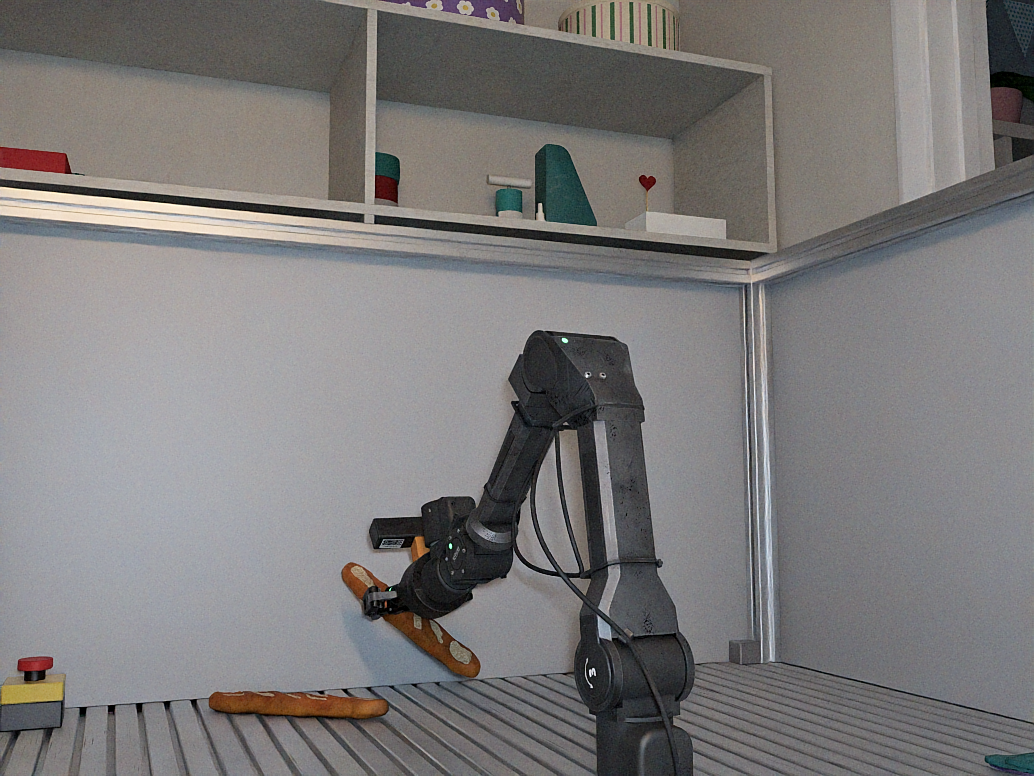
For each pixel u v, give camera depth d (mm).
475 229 1741
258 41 1803
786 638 1699
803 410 1679
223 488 1443
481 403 1599
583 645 845
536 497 1617
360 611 1496
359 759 1090
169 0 1654
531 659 1587
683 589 1698
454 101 2076
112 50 1838
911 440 1448
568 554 1628
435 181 2093
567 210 2057
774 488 1737
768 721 1254
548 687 1494
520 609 1588
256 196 1588
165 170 1909
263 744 1141
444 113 2115
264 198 1592
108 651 1367
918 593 1425
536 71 1931
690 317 1757
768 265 1733
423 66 1908
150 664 1384
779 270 1689
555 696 1416
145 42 1806
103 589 1372
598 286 1697
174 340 1439
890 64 1659
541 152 2084
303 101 2014
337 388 1518
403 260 1576
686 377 1742
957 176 1573
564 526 1630
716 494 1740
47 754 1098
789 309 1725
